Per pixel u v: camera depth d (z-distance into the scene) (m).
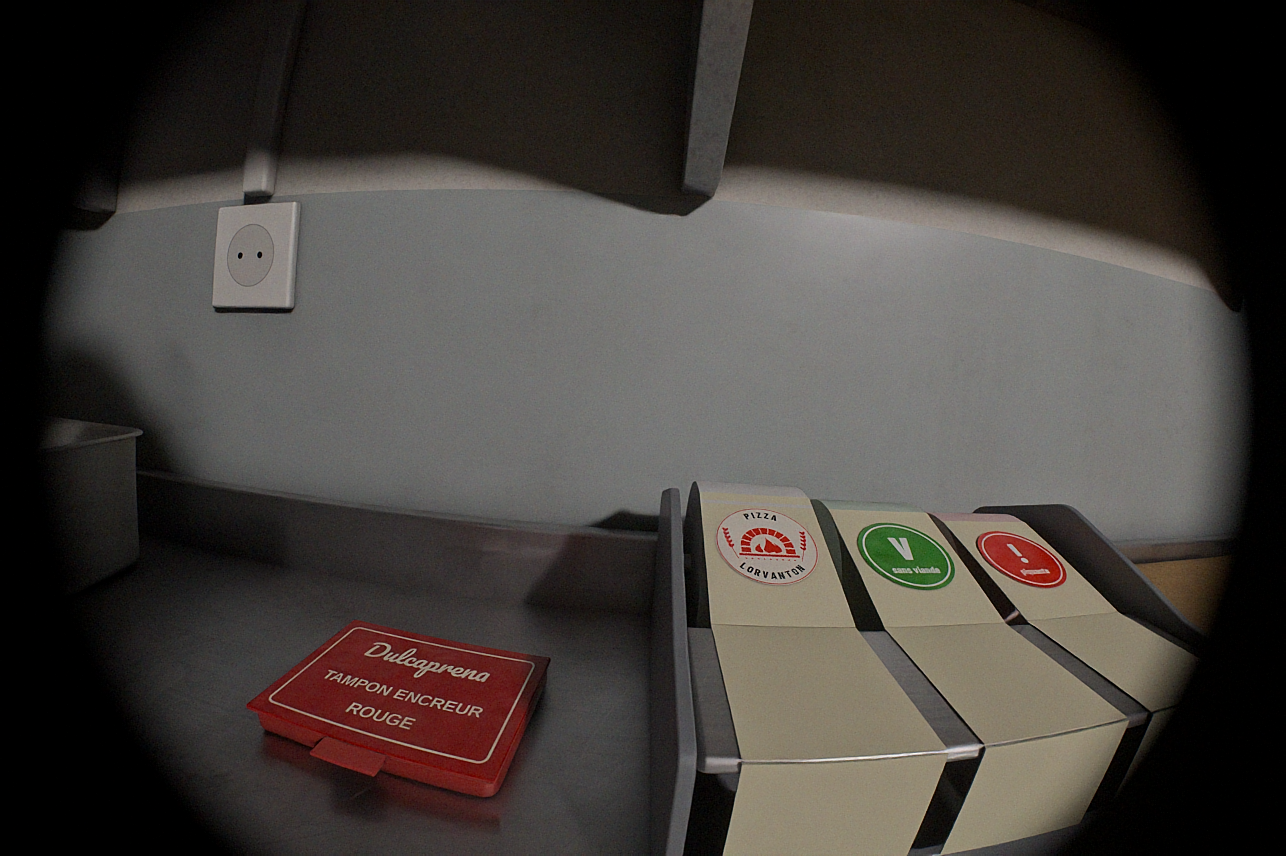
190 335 0.329
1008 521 0.230
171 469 0.342
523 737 0.200
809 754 0.101
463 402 0.330
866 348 0.321
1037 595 0.174
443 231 0.318
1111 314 0.313
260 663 0.215
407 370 0.329
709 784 0.174
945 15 0.291
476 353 0.326
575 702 0.229
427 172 0.313
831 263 0.315
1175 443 0.323
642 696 0.238
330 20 0.300
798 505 0.221
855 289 0.317
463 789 0.161
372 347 0.327
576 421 0.330
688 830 0.151
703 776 0.178
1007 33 0.291
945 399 0.324
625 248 0.317
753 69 0.301
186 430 0.338
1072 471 0.328
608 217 0.315
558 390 0.328
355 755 0.157
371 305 0.324
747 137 0.307
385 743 0.166
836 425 0.327
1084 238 0.307
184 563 0.299
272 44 0.289
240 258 0.312
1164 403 0.320
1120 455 0.325
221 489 0.323
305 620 0.265
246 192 0.304
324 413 0.333
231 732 0.164
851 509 0.230
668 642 0.152
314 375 0.330
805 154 0.307
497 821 0.152
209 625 0.235
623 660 0.269
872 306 0.318
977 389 0.322
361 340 0.327
